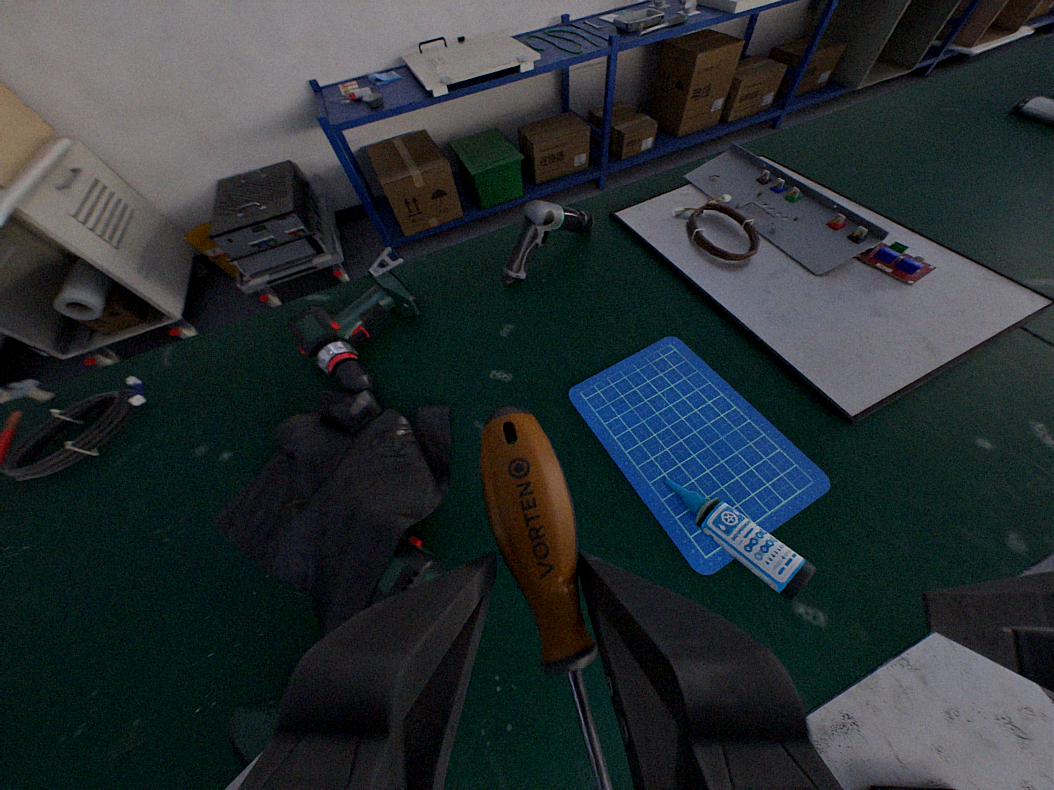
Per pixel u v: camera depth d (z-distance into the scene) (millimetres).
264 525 453
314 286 1991
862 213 658
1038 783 351
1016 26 2571
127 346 1869
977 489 396
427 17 1734
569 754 314
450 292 666
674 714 56
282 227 1637
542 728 325
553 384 530
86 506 496
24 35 1332
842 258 578
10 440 574
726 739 52
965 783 355
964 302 525
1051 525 371
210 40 1518
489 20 1835
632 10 1910
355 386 520
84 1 1328
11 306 1515
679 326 566
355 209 2278
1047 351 480
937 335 499
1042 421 430
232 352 636
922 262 573
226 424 549
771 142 846
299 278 2046
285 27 1575
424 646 65
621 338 565
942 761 365
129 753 344
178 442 540
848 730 383
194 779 329
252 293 2012
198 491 491
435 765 72
